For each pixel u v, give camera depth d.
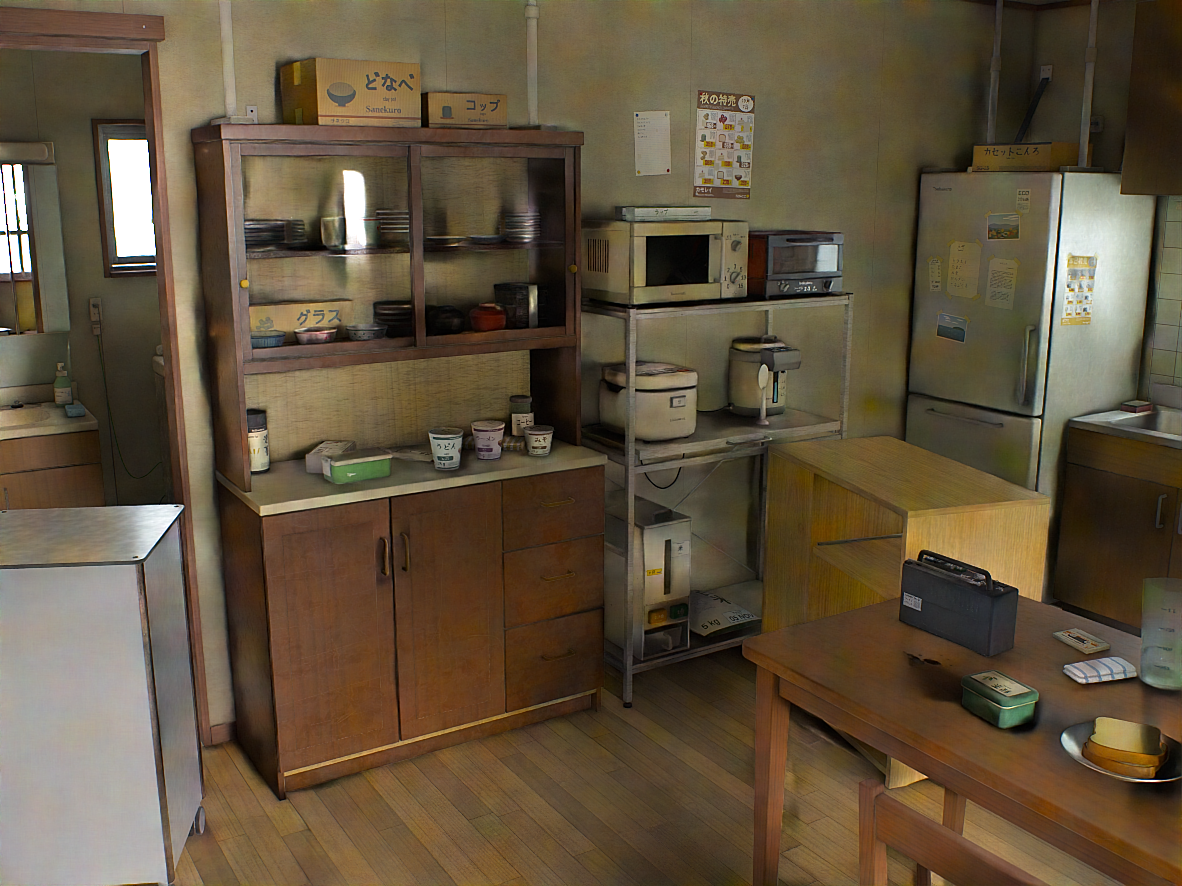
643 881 2.725
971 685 2.053
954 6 4.460
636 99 3.761
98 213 4.613
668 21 3.770
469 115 3.183
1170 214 4.325
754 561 4.439
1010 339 4.209
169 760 2.600
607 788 3.153
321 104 2.912
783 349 3.889
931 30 4.417
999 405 4.287
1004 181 4.147
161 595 2.582
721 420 3.911
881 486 3.206
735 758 3.317
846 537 3.523
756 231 3.834
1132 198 4.243
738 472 4.308
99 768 2.483
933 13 4.406
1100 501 4.130
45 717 2.442
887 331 4.595
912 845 1.574
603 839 2.904
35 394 4.597
